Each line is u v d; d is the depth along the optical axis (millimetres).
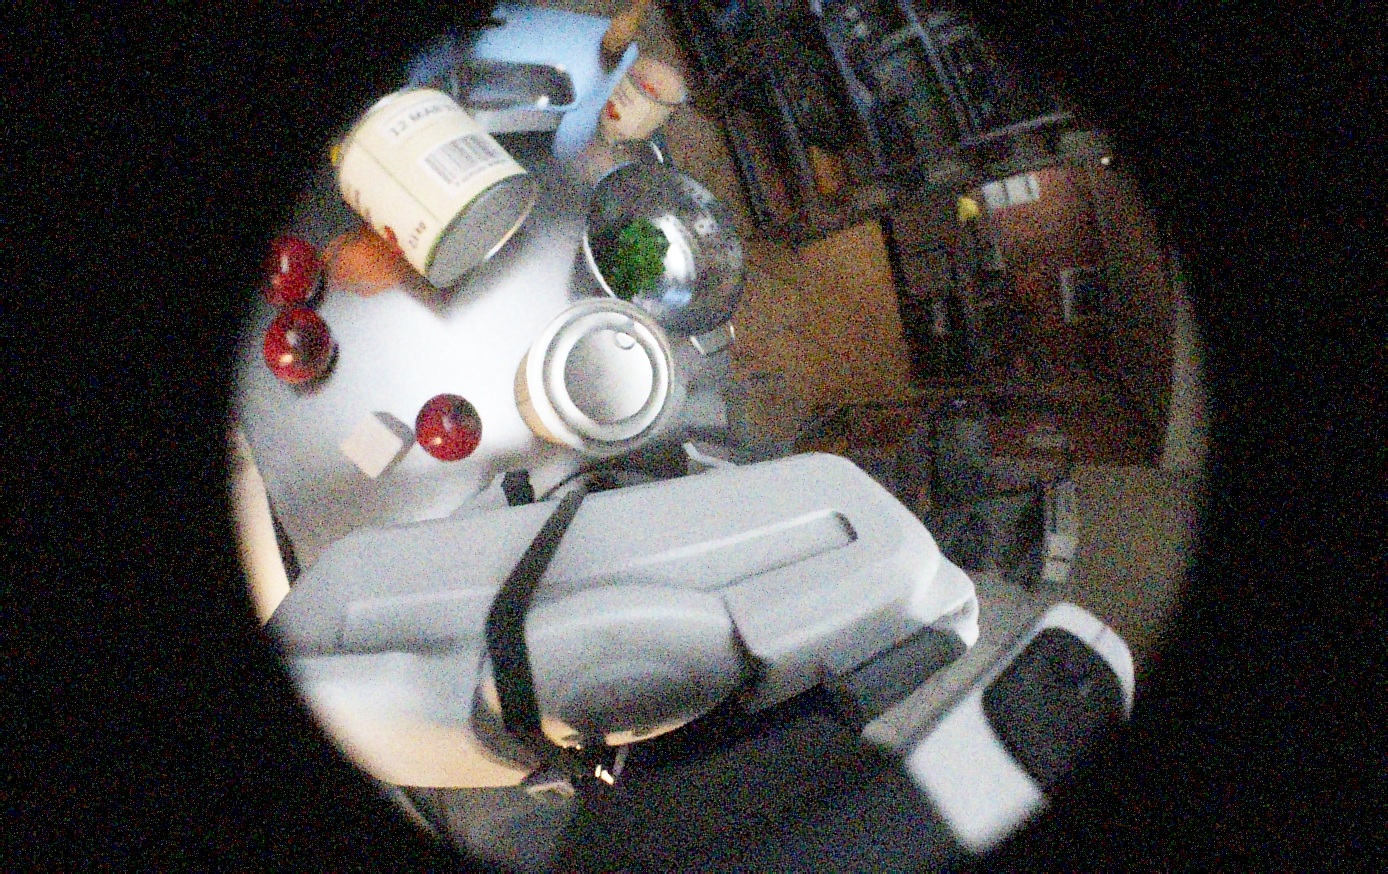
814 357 2300
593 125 393
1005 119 716
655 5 1228
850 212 1641
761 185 1664
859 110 1055
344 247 219
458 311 320
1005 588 927
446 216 200
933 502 1408
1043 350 2873
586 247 308
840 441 1735
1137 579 641
